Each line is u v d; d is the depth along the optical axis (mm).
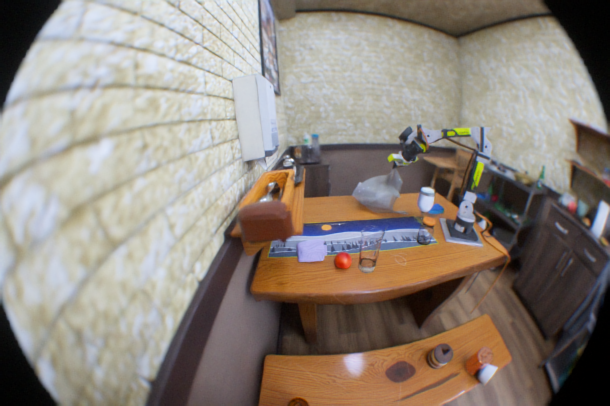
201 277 332
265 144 591
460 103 1644
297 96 1791
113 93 121
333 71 1648
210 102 381
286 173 637
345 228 786
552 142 478
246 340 492
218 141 441
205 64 327
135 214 184
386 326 966
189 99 295
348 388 417
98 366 59
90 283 99
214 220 414
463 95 1558
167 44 187
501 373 331
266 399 393
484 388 325
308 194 1689
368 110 1827
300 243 681
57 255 61
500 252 472
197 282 323
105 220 134
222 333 364
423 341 514
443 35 1229
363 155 2067
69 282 69
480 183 1596
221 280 379
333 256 634
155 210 226
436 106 1714
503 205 1038
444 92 1612
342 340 932
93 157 112
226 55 426
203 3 236
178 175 284
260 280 552
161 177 240
